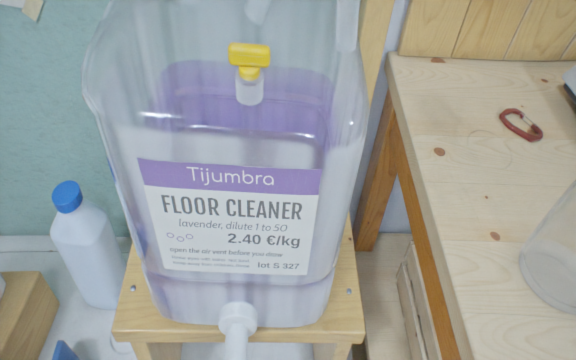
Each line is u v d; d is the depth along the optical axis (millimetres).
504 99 573
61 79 617
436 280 482
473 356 358
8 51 589
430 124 531
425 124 530
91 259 663
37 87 626
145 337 461
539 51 621
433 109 549
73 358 657
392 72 598
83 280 708
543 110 564
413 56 620
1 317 655
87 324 754
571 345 371
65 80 619
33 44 582
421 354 698
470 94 575
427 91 572
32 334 694
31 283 688
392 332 778
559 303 393
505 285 399
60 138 690
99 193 779
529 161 503
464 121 539
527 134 525
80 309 770
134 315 463
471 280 399
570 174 495
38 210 805
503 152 509
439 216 442
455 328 390
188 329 458
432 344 654
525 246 428
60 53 590
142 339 464
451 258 412
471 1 566
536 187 478
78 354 723
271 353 747
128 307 468
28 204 793
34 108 650
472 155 502
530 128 540
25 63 600
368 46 560
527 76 609
